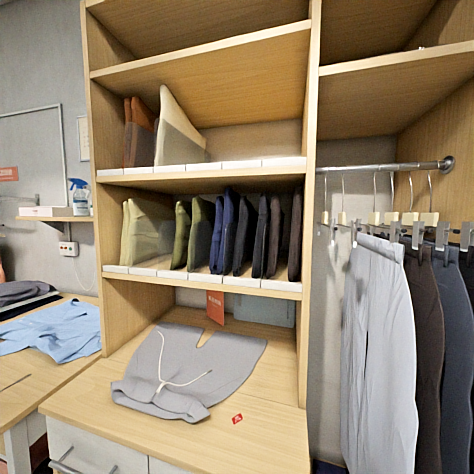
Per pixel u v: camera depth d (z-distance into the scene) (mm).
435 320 388
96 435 493
